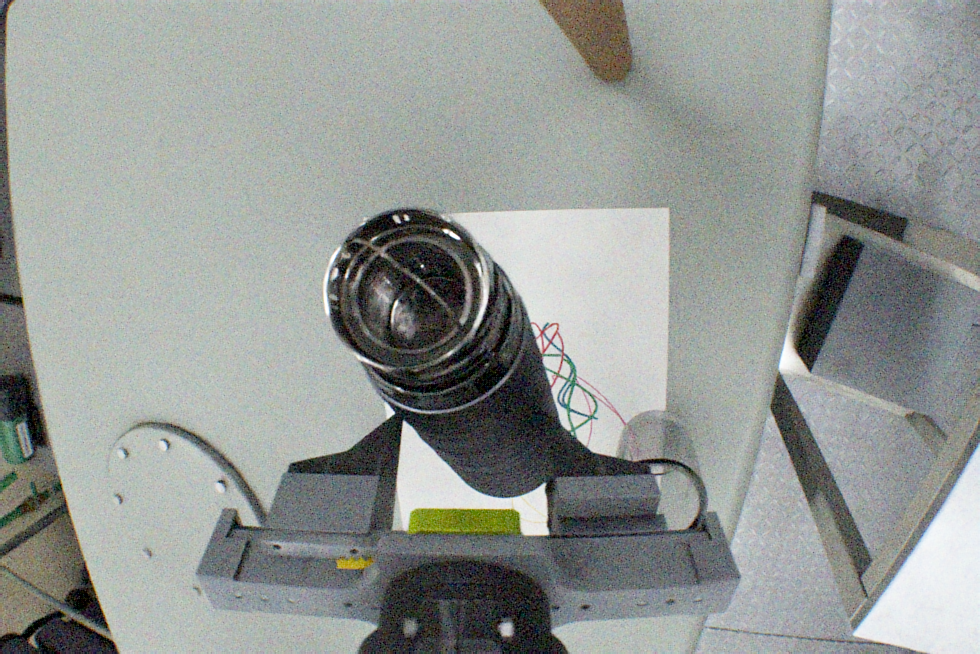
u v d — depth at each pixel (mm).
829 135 1018
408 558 172
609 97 353
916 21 906
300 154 415
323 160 412
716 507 413
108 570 646
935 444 813
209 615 608
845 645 1313
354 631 547
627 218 372
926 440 844
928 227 487
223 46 406
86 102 453
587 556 195
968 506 340
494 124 376
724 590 185
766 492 1252
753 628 1362
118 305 505
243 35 399
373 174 406
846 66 972
